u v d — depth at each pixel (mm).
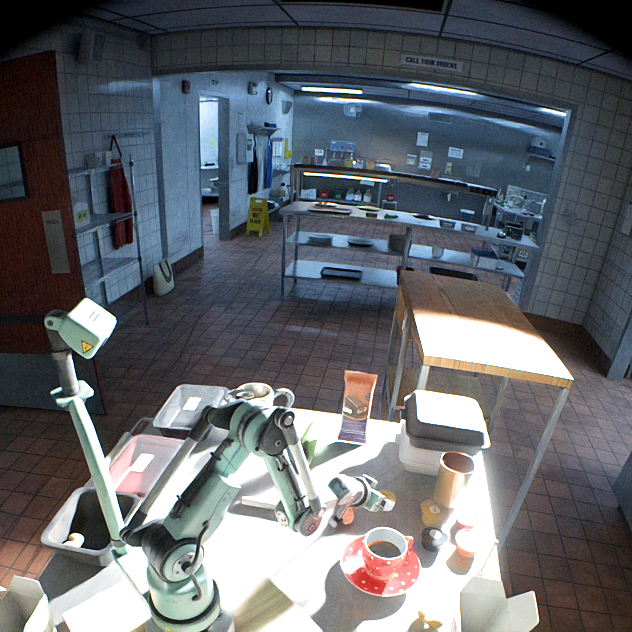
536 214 6077
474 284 2060
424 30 2739
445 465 1050
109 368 3297
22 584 707
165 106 3755
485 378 3508
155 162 3948
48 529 860
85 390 740
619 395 3595
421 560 950
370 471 1146
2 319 2399
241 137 5736
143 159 3729
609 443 2992
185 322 3973
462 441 1055
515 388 3436
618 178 3333
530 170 8167
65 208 1930
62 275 2188
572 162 3354
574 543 2251
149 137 3692
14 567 1930
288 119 7989
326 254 6070
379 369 3456
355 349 3693
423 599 880
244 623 798
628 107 2875
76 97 2576
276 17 2701
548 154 7839
